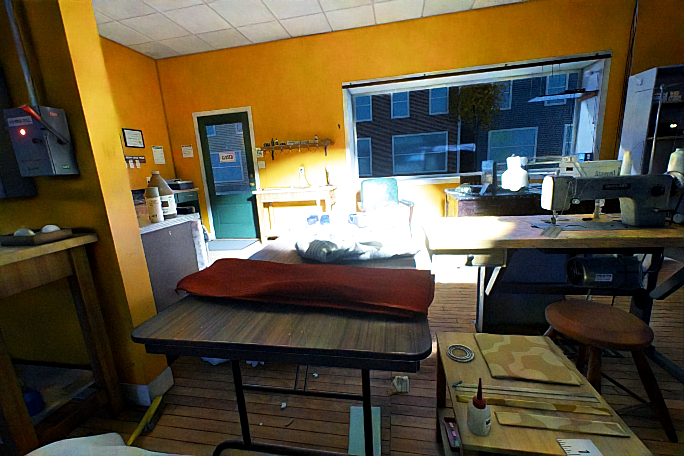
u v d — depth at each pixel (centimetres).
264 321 75.9
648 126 322.7
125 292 134.2
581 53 363.9
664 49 348.2
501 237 132.1
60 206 130.4
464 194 295.1
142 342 72.0
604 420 70.1
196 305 87.9
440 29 386.5
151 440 126.9
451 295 245.4
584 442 45.3
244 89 452.3
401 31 395.5
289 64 431.8
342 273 93.7
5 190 120.8
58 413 145.2
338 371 162.5
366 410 86.4
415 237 443.5
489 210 285.8
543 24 364.8
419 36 392.8
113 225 129.1
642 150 330.0
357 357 61.6
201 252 273.4
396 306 71.5
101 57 125.4
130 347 141.0
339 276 91.5
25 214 135.2
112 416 139.3
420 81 418.9
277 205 483.7
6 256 98.9
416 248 119.0
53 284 141.5
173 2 319.8
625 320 112.6
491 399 77.6
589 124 391.7
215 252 429.9
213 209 507.6
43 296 144.5
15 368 147.5
